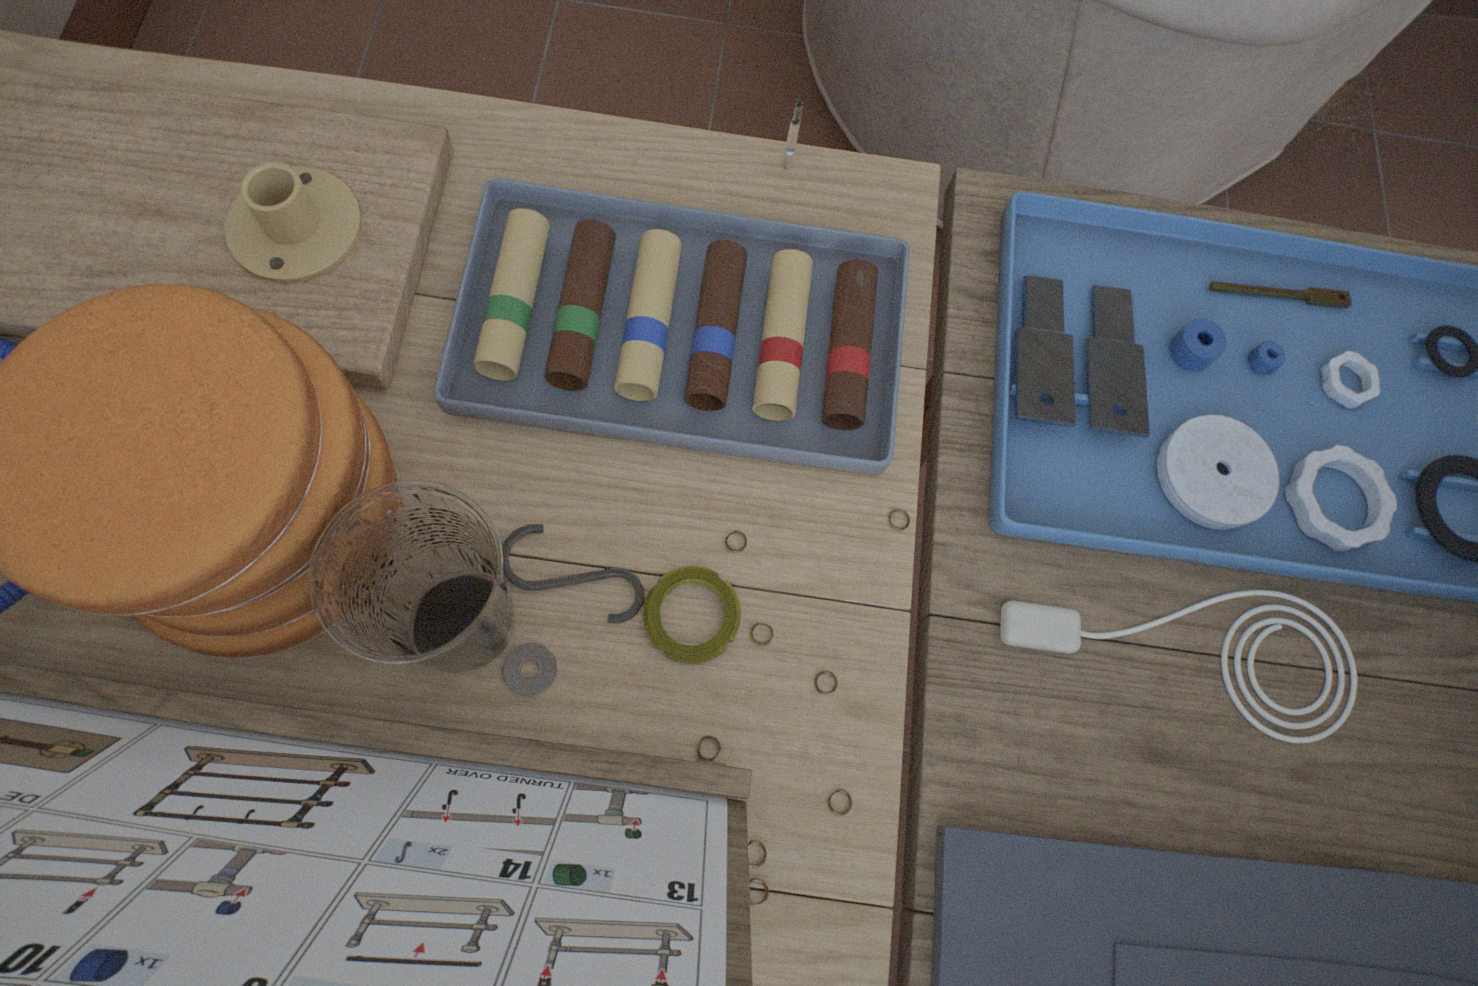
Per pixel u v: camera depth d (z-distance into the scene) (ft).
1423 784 1.639
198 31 5.223
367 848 1.233
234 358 1.328
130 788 1.283
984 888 1.493
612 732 1.587
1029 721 1.636
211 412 1.300
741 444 1.702
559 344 1.717
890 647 1.663
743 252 1.819
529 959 1.065
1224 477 1.752
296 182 1.675
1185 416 1.837
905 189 1.983
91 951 0.965
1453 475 1.832
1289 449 1.827
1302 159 5.397
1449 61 5.724
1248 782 1.624
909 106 4.207
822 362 1.829
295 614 1.515
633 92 5.255
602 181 1.944
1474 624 1.743
